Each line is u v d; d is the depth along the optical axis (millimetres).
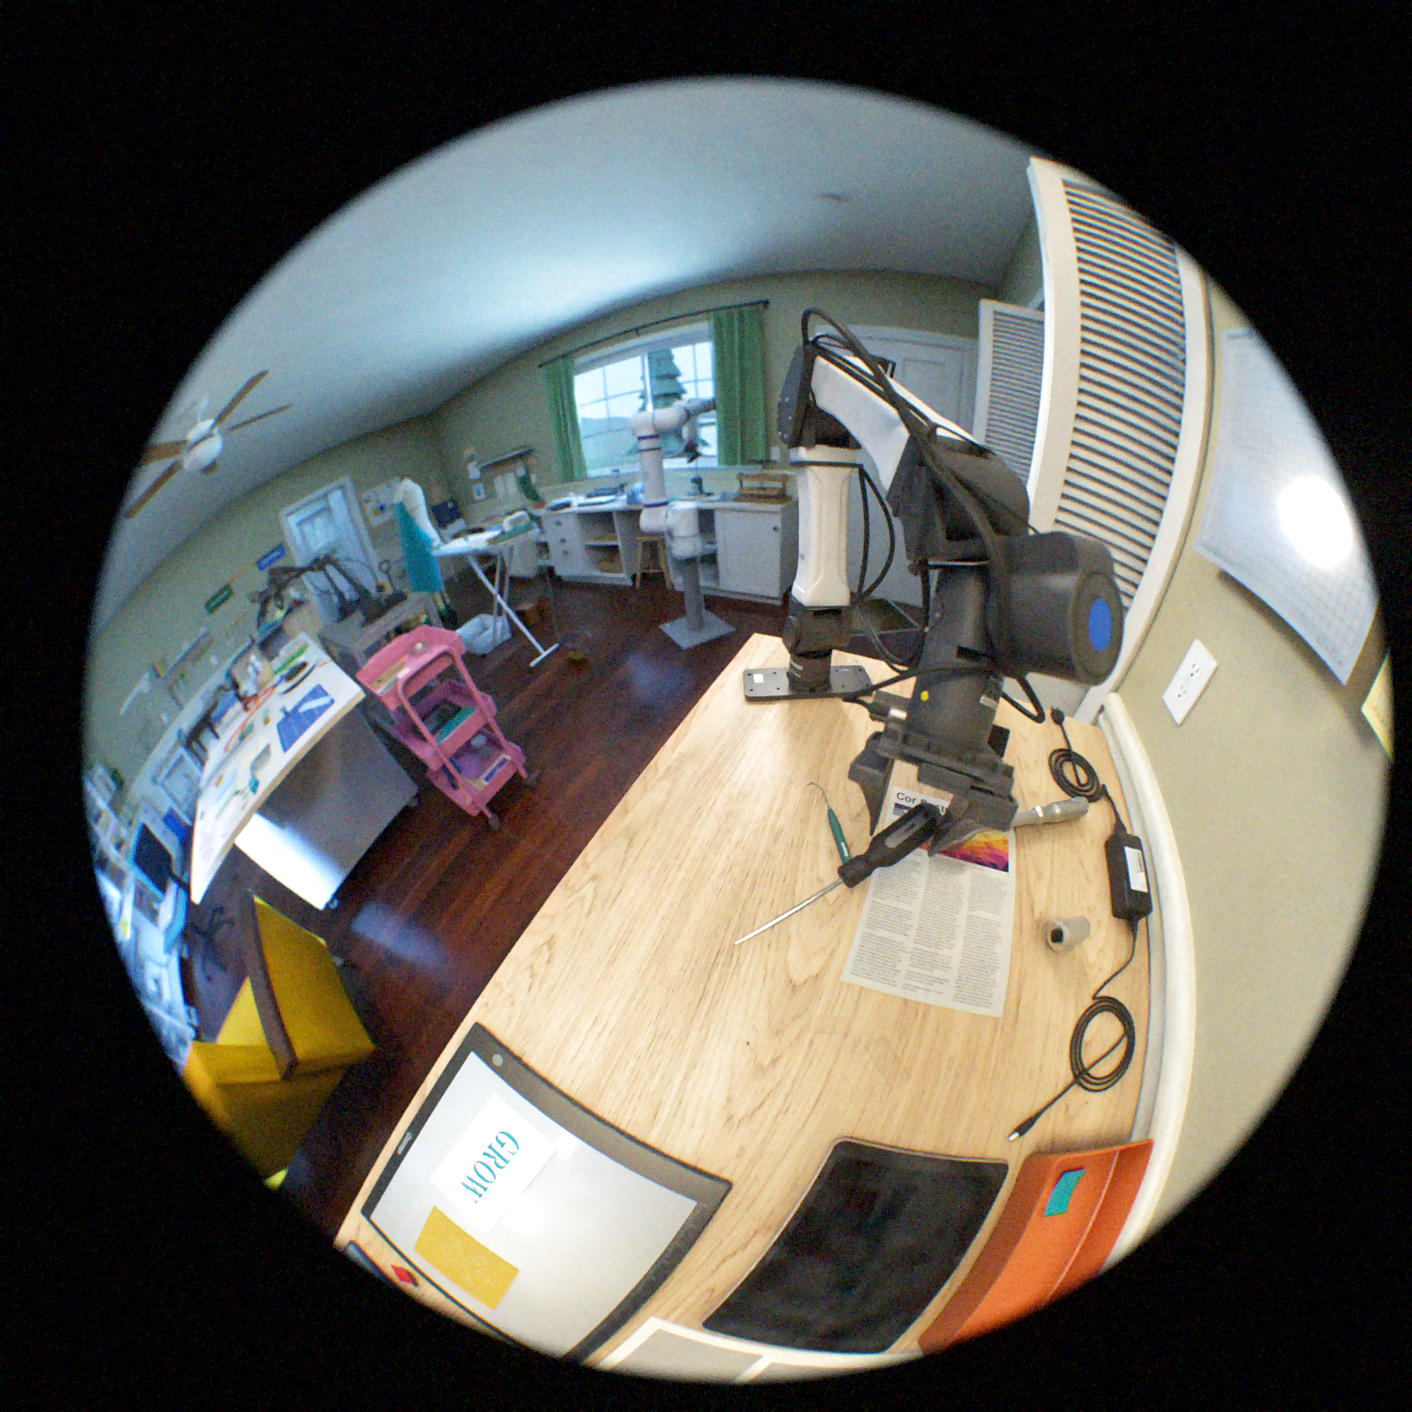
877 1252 78
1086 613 112
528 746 1774
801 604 440
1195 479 189
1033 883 318
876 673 598
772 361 1869
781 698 553
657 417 1546
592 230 628
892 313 1320
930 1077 203
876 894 337
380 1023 719
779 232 810
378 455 2631
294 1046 240
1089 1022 190
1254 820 128
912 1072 210
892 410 185
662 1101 206
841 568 415
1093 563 107
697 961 300
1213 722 221
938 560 202
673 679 2119
